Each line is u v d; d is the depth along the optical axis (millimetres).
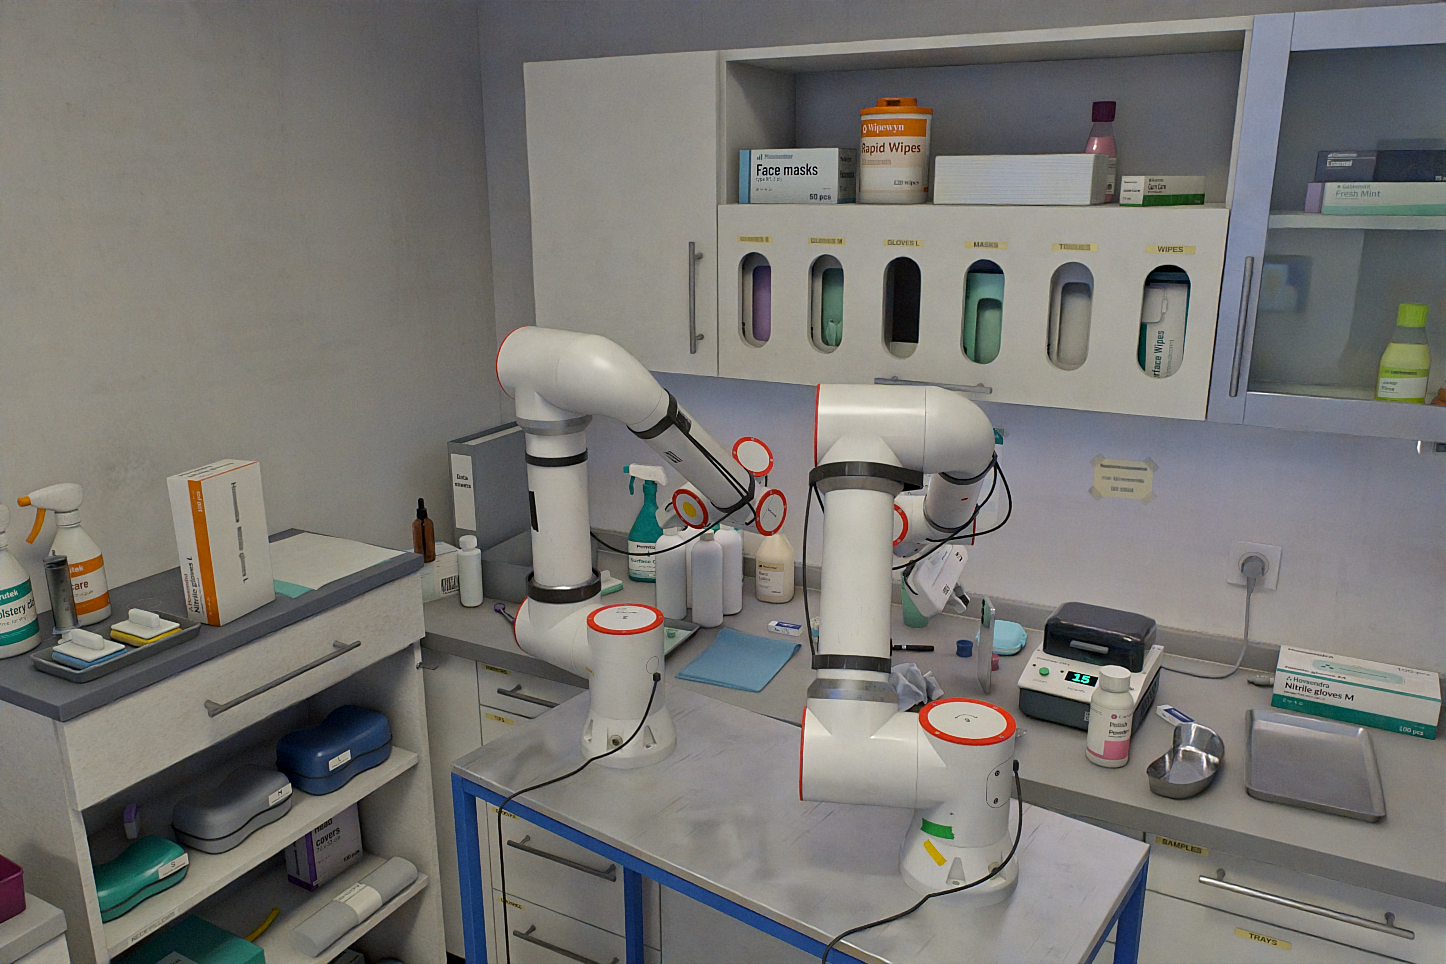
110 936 1660
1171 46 1746
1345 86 1756
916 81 2075
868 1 2093
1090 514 2124
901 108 1829
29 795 1582
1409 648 1915
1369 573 1917
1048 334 1801
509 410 2757
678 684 1984
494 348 2721
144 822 1955
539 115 2119
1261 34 1523
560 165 2123
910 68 2075
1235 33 1590
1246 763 1674
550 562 1682
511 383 1627
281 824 1947
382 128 2315
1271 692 1944
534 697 2115
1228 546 2018
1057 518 2157
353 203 2272
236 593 1762
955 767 1297
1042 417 2124
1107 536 2119
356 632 1954
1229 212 1604
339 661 1927
